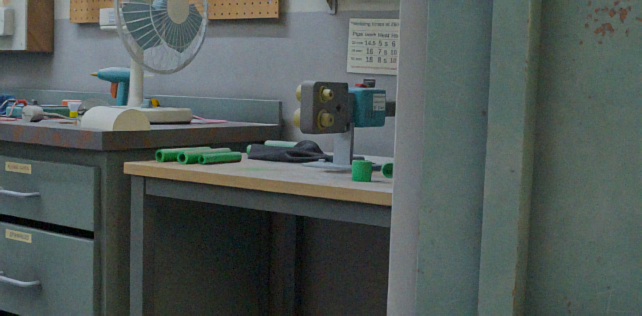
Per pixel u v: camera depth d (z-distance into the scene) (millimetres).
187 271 1874
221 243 1970
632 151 785
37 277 1747
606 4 791
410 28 962
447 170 908
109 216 1655
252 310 2095
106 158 1637
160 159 1634
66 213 1684
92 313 1659
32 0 2504
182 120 1934
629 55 781
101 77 2242
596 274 810
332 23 2028
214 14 2196
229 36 2203
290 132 2113
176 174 1523
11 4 2524
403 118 973
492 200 833
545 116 832
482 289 845
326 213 1367
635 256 788
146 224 1599
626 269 793
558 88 823
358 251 2023
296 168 1600
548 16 825
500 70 821
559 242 831
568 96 818
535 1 812
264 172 1506
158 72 1917
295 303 2064
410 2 960
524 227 833
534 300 849
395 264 989
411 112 967
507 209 825
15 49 2524
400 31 969
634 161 784
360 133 2002
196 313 1911
